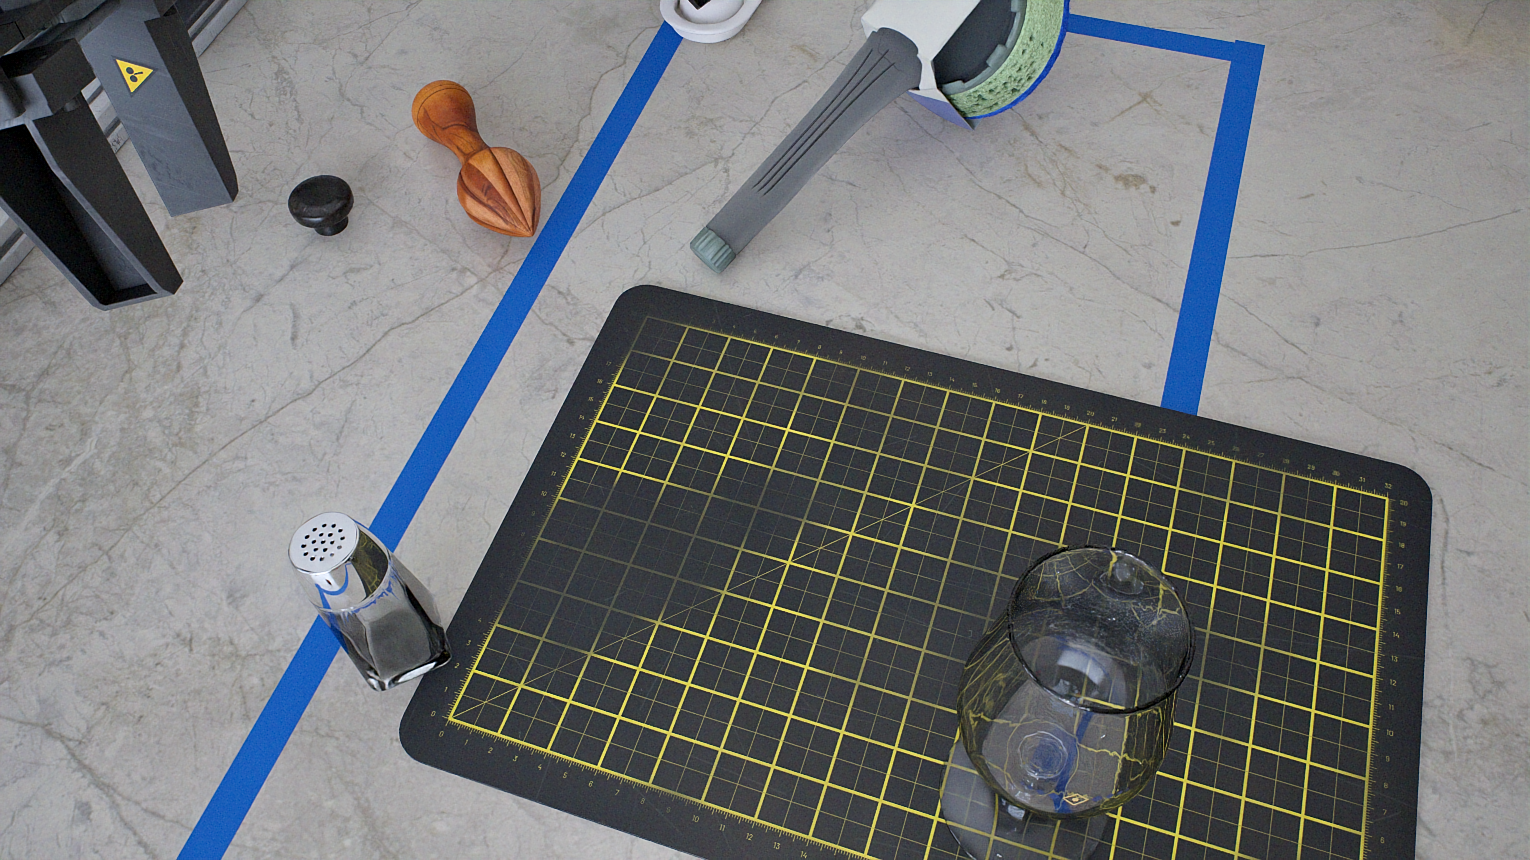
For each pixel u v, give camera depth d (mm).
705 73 833
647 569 623
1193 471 643
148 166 467
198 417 690
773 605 609
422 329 719
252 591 628
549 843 552
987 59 724
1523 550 614
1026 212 752
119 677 604
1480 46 819
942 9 715
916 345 699
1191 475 641
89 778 576
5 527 654
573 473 656
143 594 629
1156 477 642
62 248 395
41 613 625
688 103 817
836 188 769
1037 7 719
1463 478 638
